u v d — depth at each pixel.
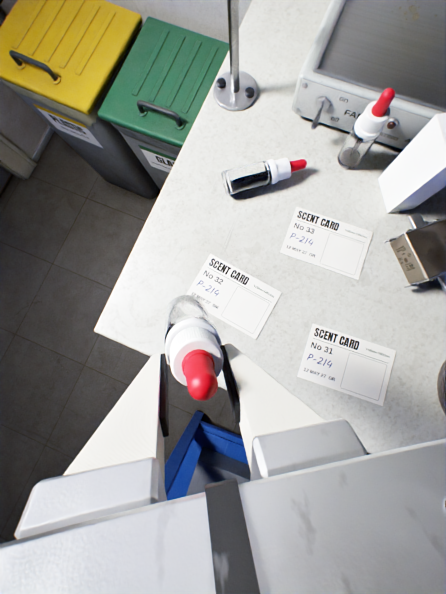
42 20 0.750
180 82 0.706
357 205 0.310
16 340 1.205
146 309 0.299
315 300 0.295
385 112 0.245
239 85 0.328
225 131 0.330
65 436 1.137
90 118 0.754
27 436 1.142
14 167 1.241
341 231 0.305
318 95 0.286
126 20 0.742
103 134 0.826
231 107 0.330
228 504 0.055
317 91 0.282
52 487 0.070
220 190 0.318
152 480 0.071
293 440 0.079
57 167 1.328
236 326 0.293
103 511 0.065
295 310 0.294
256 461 0.077
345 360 0.284
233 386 0.106
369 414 0.276
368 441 0.272
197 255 0.307
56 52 0.733
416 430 0.272
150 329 0.296
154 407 0.095
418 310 0.290
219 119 0.332
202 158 0.325
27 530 0.063
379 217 0.307
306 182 0.316
